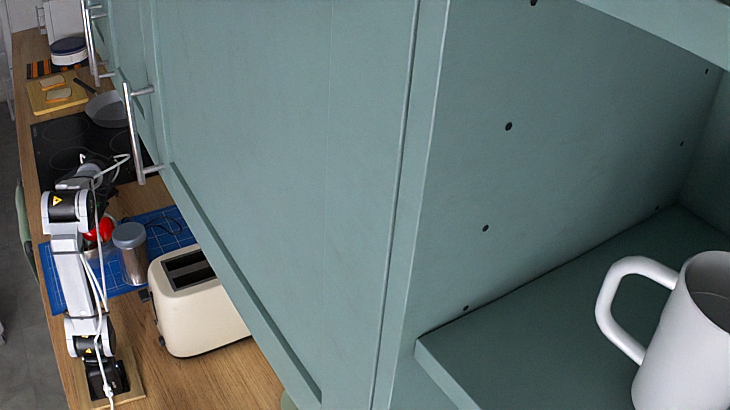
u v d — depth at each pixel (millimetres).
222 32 475
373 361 367
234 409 1112
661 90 354
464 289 337
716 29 139
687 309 243
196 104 609
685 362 247
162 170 861
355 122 303
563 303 366
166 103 748
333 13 292
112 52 1067
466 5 222
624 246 420
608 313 301
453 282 326
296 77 370
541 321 351
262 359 1227
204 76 555
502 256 342
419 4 234
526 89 271
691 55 356
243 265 614
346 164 325
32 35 2818
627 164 378
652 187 428
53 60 2443
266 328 576
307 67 353
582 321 353
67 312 1273
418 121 255
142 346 1220
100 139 1931
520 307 361
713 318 291
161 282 1135
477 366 320
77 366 1137
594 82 302
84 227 964
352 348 392
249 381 1175
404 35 246
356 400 414
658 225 445
